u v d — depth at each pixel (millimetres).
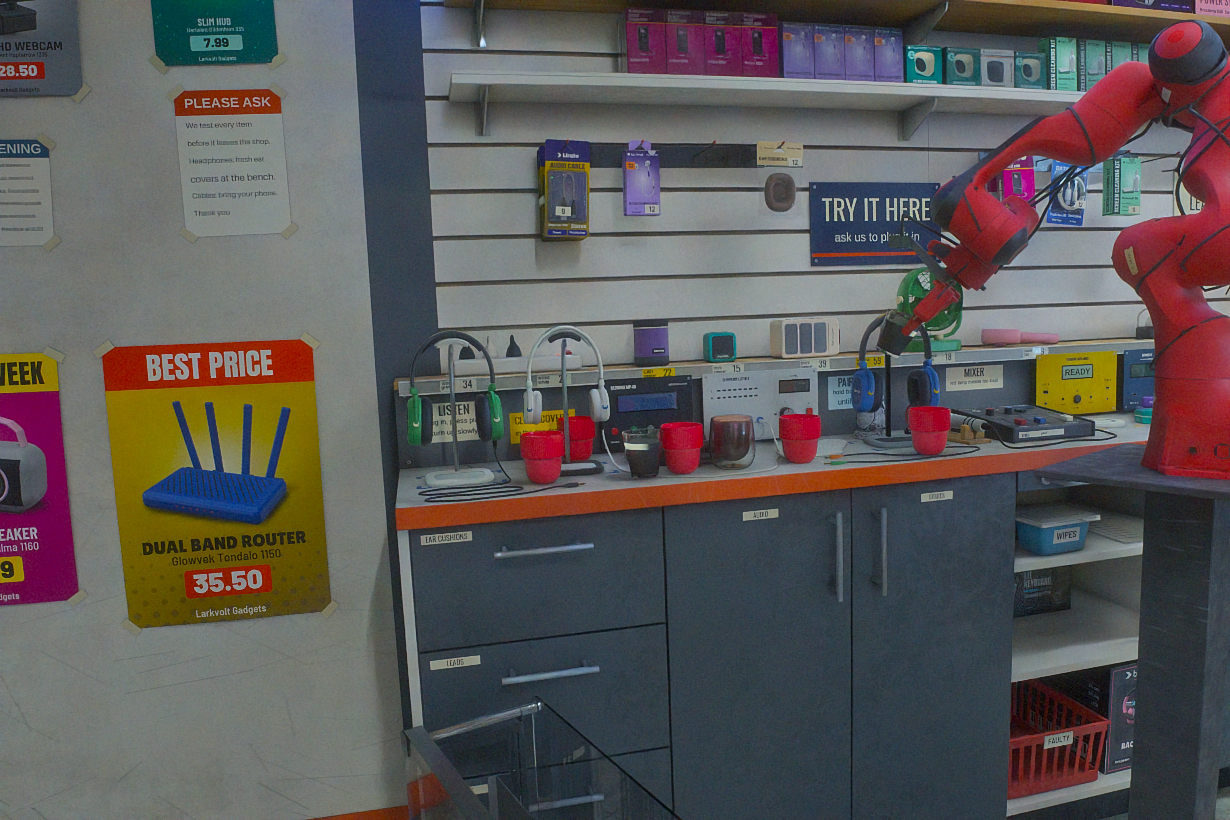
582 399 1821
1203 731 1254
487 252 1852
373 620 1872
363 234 1789
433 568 1414
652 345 1835
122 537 1733
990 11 1914
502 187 1846
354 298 1798
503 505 1409
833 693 1614
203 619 1784
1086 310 2226
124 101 1657
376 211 1790
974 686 1688
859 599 1606
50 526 1696
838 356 1938
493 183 1841
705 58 1783
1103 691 1861
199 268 1721
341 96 1752
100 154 1656
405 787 1925
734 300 1994
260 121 1718
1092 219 2204
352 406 1818
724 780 1578
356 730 1886
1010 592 1686
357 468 1833
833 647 1604
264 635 1821
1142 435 1770
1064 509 1815
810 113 1993
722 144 1964
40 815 1746
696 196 1949
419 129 1794
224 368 1748
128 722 1771
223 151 1707
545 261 1884
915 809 1685
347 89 1753
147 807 1796
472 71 1664
